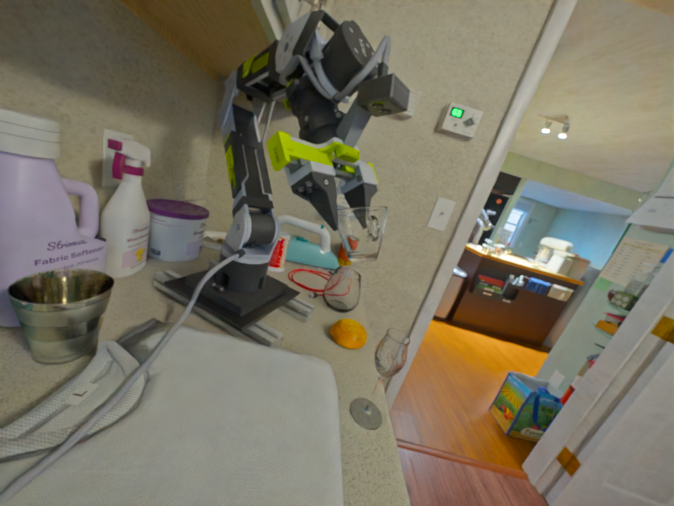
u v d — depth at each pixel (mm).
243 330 400
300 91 301
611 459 1084
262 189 460
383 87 241
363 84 255
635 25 1319
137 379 265
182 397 262
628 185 3903
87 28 403
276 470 221
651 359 1009
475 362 2259
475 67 773
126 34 468
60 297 311
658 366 974
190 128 732
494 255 2778
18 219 281
